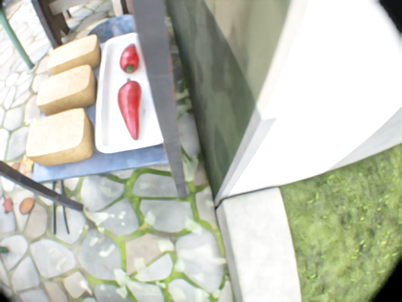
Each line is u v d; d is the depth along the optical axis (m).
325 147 0.309
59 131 0.367
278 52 0.130
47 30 0.450
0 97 0.815
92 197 0.603
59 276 0.491
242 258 0.406
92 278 0.501
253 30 0.155
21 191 0.603
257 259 0.403
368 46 0.105
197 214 0.590
